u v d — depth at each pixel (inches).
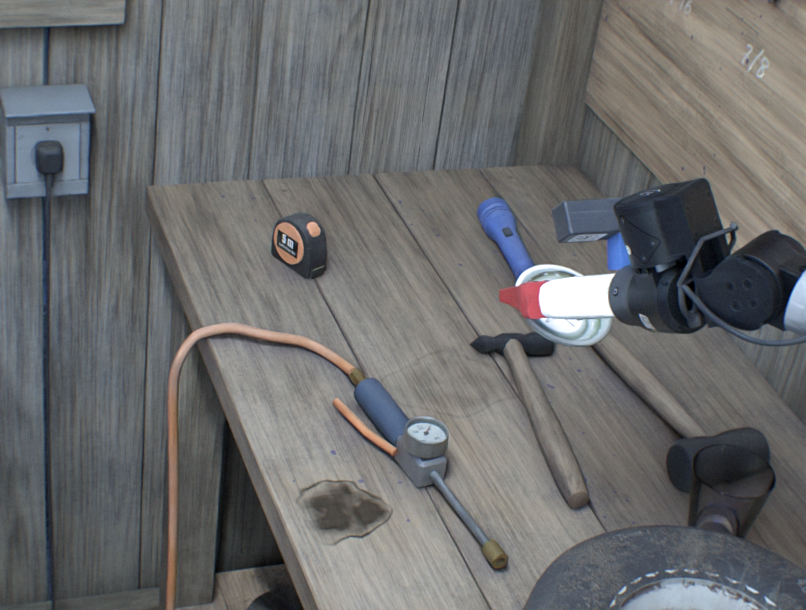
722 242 46.91
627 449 65.38
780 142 67.96
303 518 58.95
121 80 78.92
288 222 73.20
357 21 81.70
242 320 70.00
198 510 88.50
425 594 56.20
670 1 75.90
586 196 84.83
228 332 68.16
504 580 57.43
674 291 46.99
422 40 83.71
